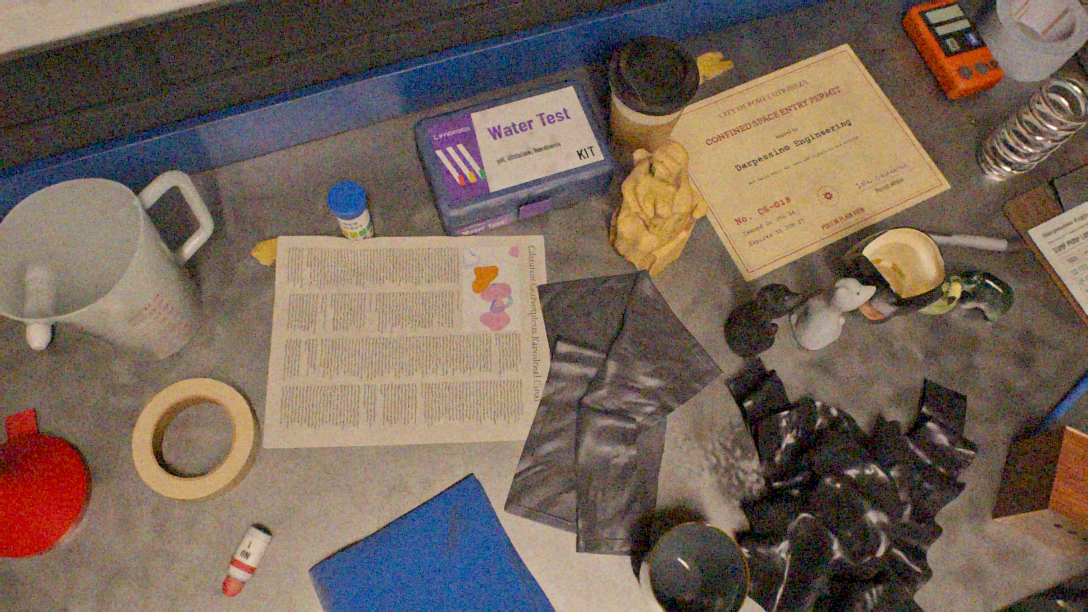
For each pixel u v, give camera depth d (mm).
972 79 898
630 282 816
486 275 811
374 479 733
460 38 817
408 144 861
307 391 758
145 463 703
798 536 688
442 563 704
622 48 765
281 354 769
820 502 700
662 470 751
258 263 802
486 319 794
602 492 737
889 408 785
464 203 776
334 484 729
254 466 731
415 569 699
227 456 709
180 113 769
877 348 807
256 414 748
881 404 786
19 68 651
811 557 682
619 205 848
